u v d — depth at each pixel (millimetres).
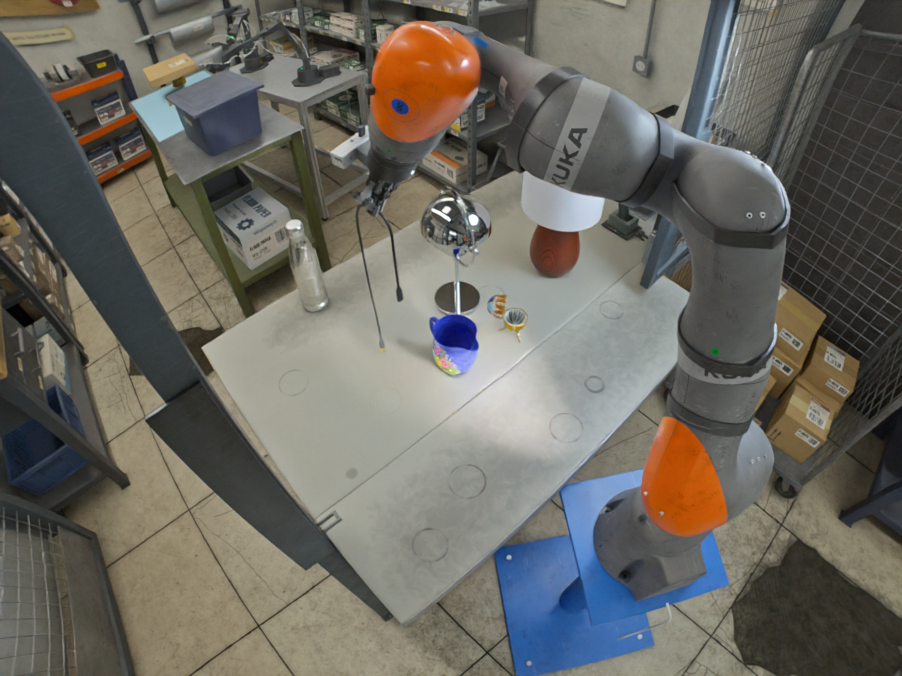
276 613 1540
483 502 920
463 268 1349
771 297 491
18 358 1373
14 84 211
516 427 1029
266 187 2900
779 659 1377
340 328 1207
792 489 1729
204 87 1913
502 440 1009
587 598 891
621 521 890
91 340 2382
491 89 615
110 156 3436
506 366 1134
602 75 2329
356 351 1161
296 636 1486
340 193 3019
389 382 1104
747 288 478
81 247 287
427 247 1407
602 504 1030
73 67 3075
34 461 1692
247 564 1657
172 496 1817
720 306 512
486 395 1082
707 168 477
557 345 1174
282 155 3630
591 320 1226
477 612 1578
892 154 1440
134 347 368
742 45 1672
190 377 435
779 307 1803
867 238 1671
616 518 916
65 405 1775
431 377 1113
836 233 1784
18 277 1768
